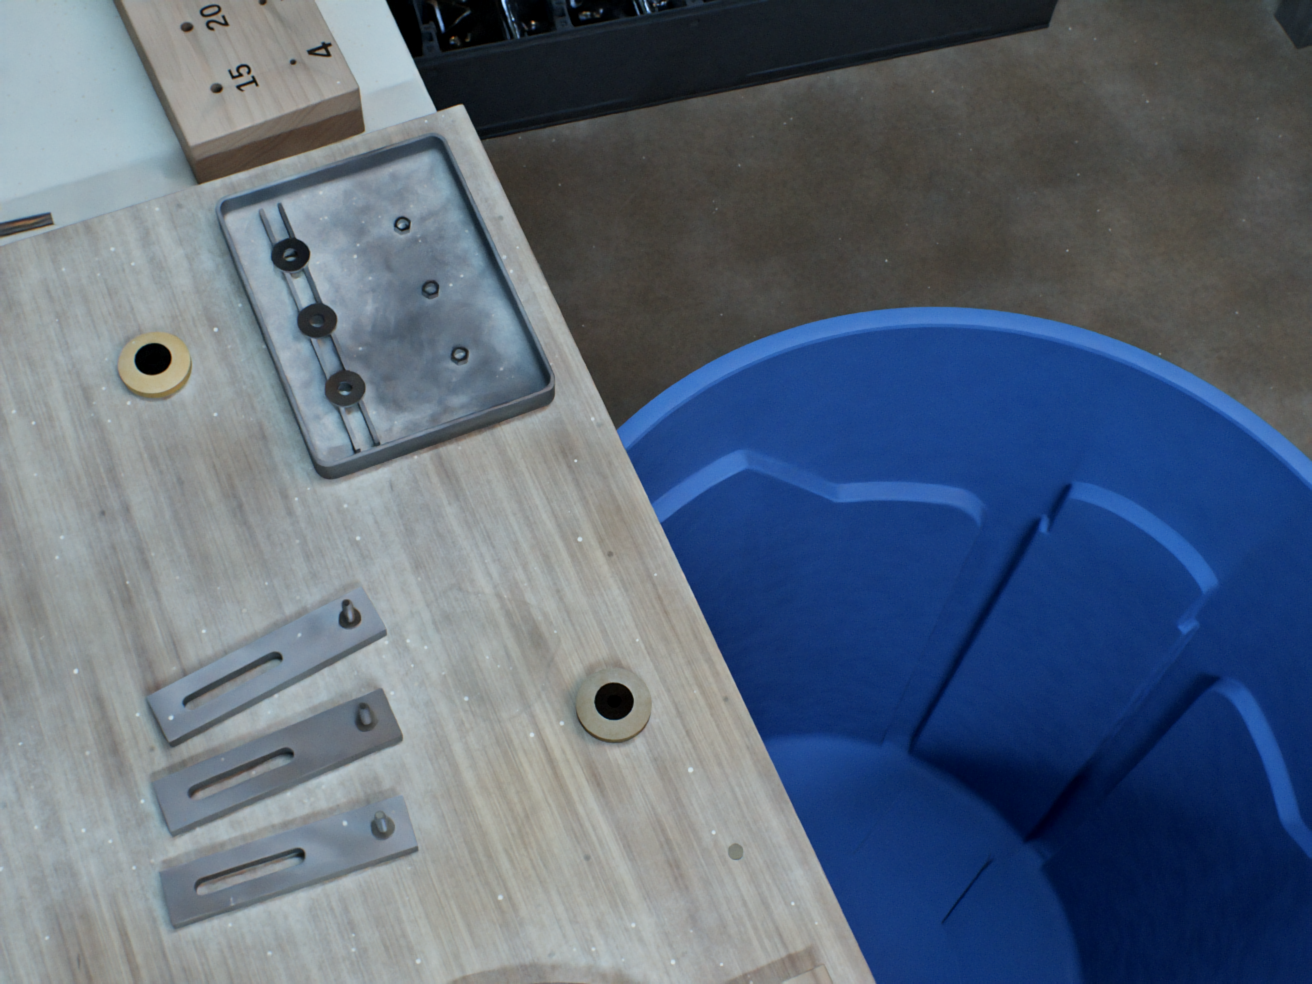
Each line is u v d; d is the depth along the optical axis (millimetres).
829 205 2321
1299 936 1368
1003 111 2399
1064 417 1416
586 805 1047
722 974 1011
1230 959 1507
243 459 1127
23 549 1094
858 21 2338
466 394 1150
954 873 1937
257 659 1063
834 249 2293
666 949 1015
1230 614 1460
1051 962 1919
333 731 1047
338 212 1202
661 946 1016
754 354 1316
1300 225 2349
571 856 1034
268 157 1305
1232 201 2359
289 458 1129
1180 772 1600
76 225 1191
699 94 2374
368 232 1196
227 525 1108
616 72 2291
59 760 1041
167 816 1021
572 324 2226
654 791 1053
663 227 2293
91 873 1015
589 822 1043
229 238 1167
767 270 2274
